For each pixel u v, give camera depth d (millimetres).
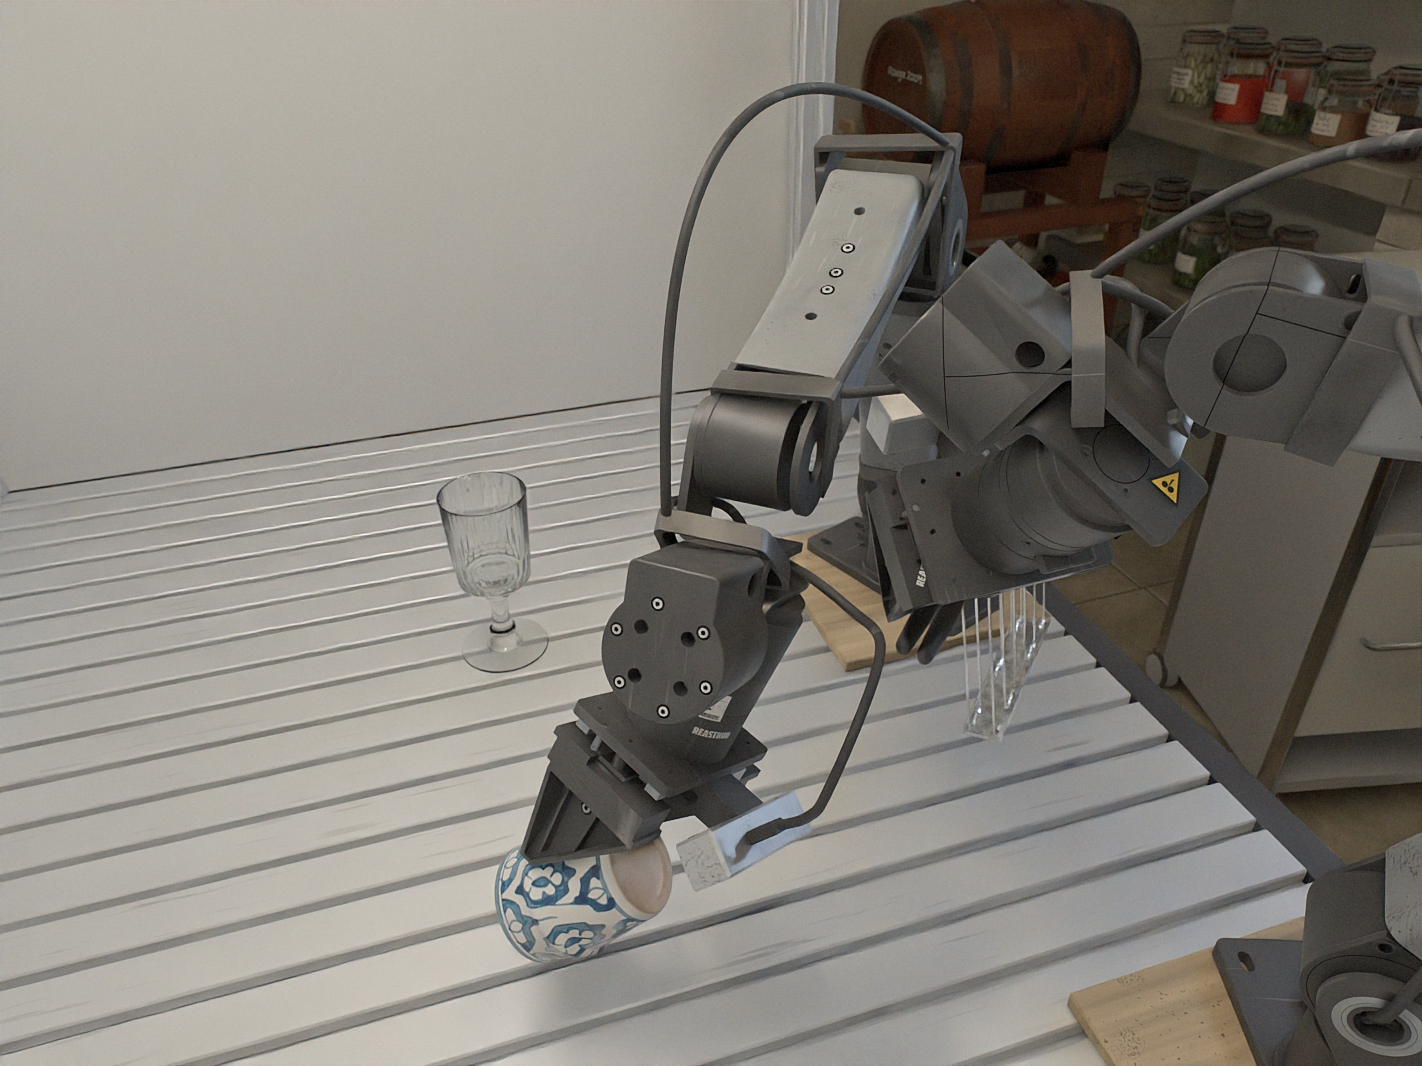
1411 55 2299
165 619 959
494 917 680
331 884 698
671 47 1141
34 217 1040
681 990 627
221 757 803
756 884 692
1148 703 841
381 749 817
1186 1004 600
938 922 674
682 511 486
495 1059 604
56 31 968
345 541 1077
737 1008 616
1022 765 780
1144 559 2454
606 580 999
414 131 1106
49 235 1052
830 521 1084
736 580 449
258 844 729
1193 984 610
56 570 1032
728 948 651
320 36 1034
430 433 1277
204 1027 612
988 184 2822
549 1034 608
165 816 753
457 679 878
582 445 1242
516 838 729
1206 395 382
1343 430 361
